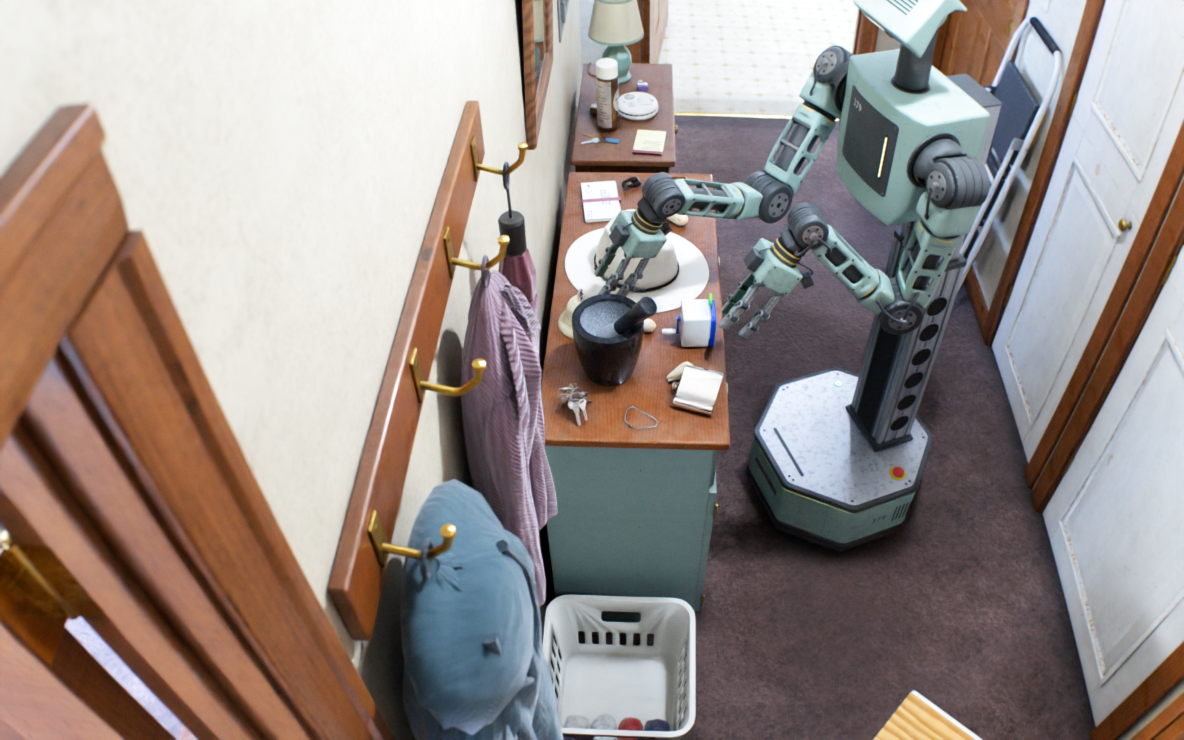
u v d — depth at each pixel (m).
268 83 0.572
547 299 2.311
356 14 0.740
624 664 2.386
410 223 0.958
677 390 1.914
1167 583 1.871
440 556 0.836
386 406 0.842
